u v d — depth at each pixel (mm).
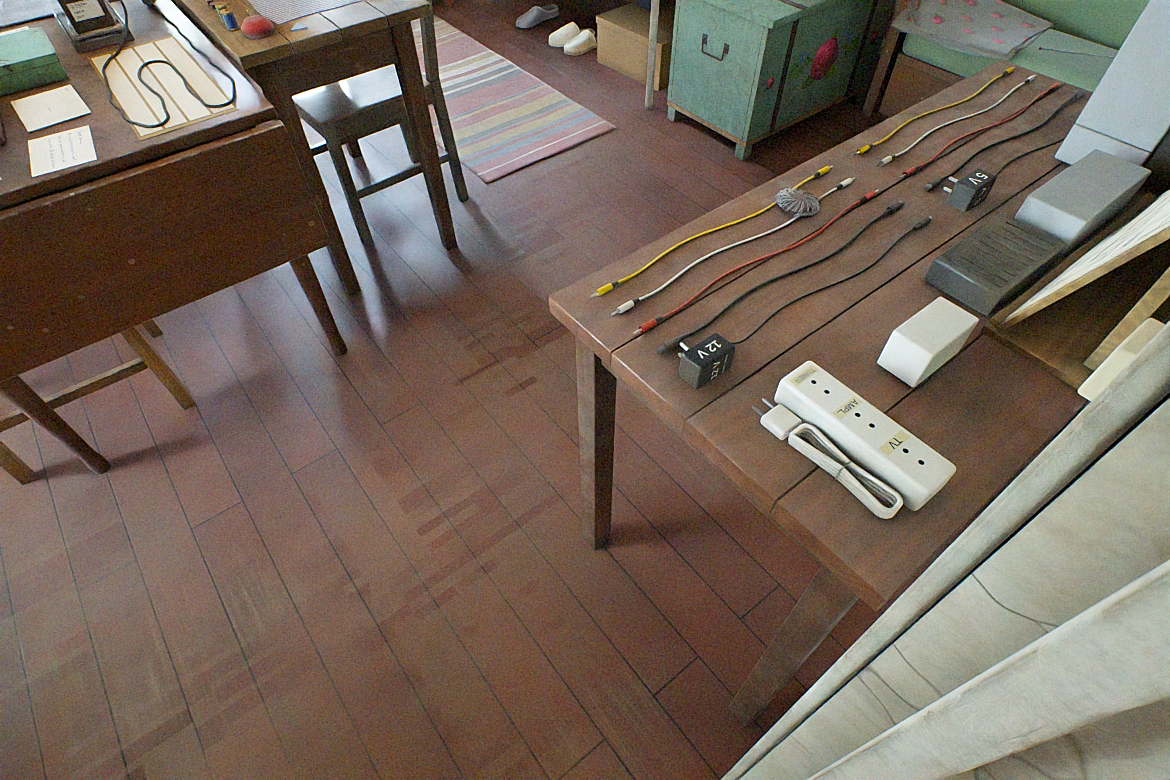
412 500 1554
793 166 2462
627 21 2865
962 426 748
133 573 1446
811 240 974
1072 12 2216
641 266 941
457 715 1247
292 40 1451
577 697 1264
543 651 1321
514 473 1598
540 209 2310
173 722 1248
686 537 1479
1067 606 256
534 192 2380
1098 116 1017
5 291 1162
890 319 862
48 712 1263
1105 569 234
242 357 1867
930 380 793
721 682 1277
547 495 1556
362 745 1216
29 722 1252
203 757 1208
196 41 1480
